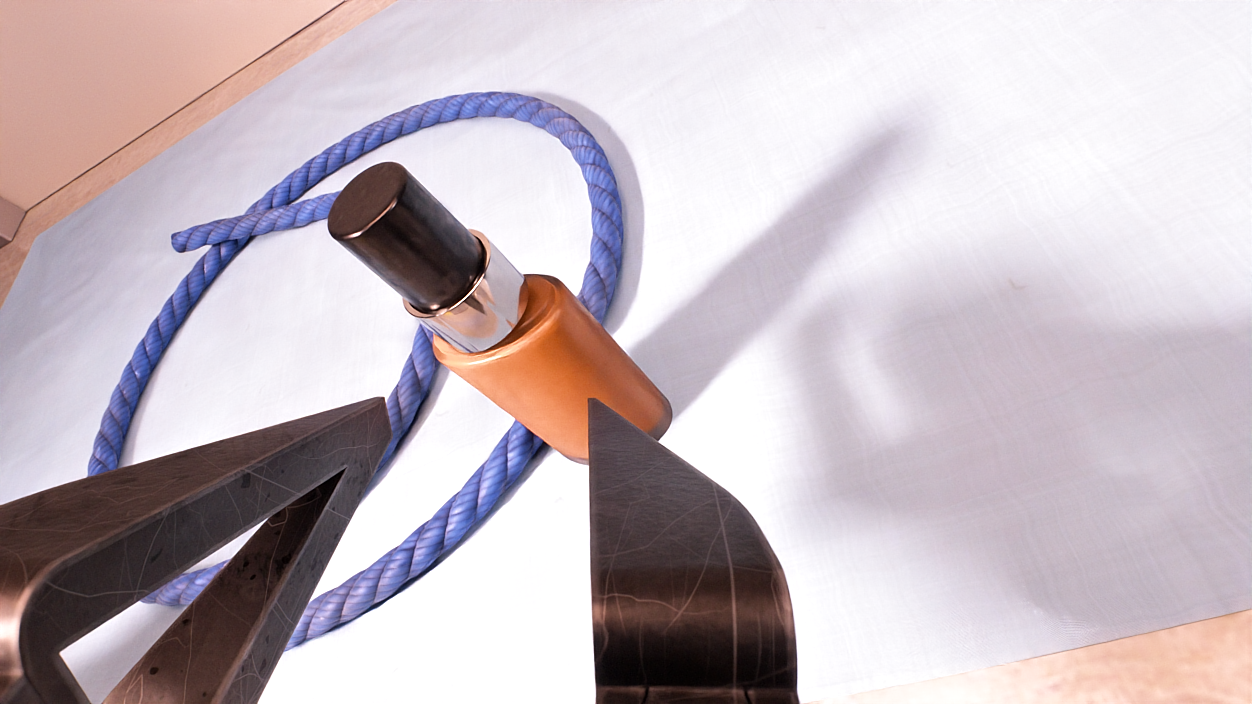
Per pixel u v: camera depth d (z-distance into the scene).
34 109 0.541
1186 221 0.174
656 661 0.068
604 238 0.248
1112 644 0.141
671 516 0.084
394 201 0.132
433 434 0.254
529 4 0.383
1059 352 0.172
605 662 0.068
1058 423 0.164
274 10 0.511
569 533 0.208
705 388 0.212
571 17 0.356
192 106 0.551
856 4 0.266
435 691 0.202
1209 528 0.142
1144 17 0.207
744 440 0.198
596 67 0.323
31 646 0.071
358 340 0.302
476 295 0.149
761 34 0.282
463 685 0.199
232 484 0.100
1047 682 0.142
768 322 0.213
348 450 0.131
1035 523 0.156
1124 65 0.203
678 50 0.302
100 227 0.507
